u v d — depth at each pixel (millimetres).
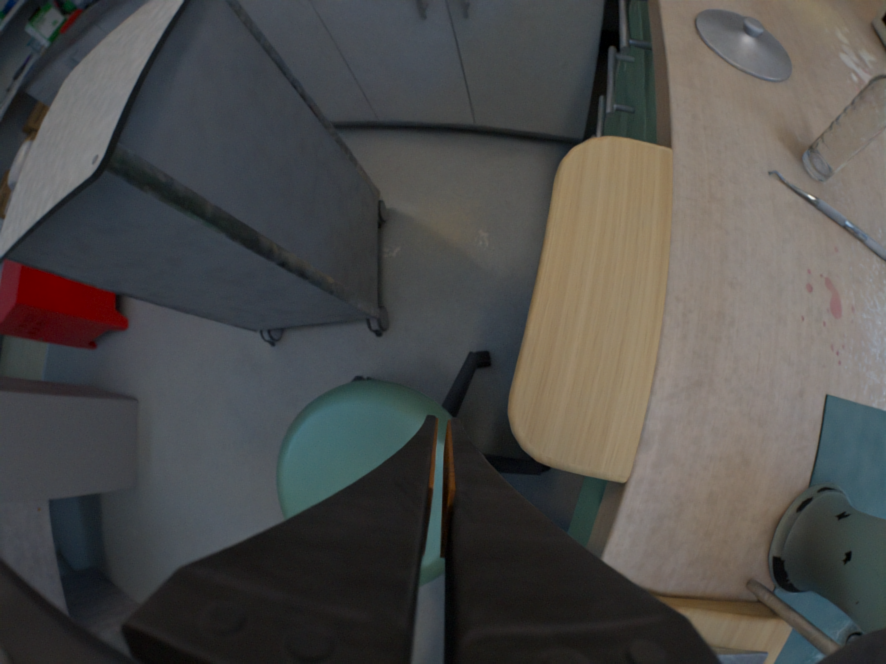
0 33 549
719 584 138
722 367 159
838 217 144
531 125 952
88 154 247
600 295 180
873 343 133
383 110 1039
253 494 1093
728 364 158
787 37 169
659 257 176
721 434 154
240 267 566
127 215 346
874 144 142
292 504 535
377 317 987
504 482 80
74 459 941
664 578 147
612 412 170
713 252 168
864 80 145
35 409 797
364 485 69
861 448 125
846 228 145
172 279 578
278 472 552
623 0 308
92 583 1119
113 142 241
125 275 524
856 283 141
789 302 153
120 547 1217
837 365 140
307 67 870
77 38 615
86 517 1306
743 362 156
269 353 1157
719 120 177
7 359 1853
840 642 97
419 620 917
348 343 1100
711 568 142
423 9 594
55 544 1345
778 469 142
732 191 170
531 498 919
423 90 911
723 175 172
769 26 175
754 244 163
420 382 1034
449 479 82
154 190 313
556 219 191
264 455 1105
